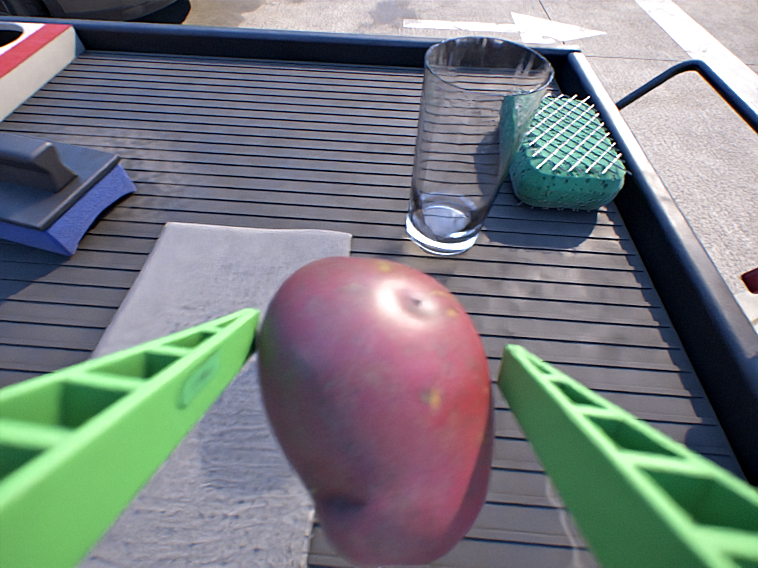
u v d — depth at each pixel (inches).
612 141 13.12
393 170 13.15
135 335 8.84
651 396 8.47
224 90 16.22
